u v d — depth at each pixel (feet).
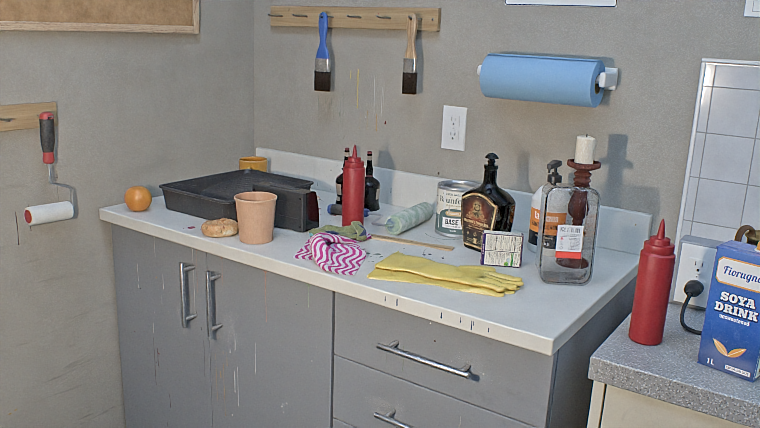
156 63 6.268
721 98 4.741
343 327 4.705
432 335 4.286
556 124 5.504
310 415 5.066
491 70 5.284
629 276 4.920
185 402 5.954
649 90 5.040
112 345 6.423
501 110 5.755
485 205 5.048
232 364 5.474
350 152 6.757
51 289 5.799
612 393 3.636
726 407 3.178
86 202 5.933
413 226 5.713
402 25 6.076
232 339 5.413
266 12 7.035
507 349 3.996
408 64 5.923
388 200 6.523
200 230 5.451
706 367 3.439
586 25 5.213
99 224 6.080
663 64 4.948
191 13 6.431
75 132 5.727
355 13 6.337
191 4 6.411
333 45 6.626
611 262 5.064
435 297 4.251
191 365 5.795
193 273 5.532
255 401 5.400
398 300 4.270
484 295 4.316
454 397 4.300
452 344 4.212
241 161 7.000
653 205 5.185
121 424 6.668
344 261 4.826
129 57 6.023
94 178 5.956
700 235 4.999
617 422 3.650
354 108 6.626
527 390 3.971
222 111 7.036
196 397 5.845
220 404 5.669
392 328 4.459
